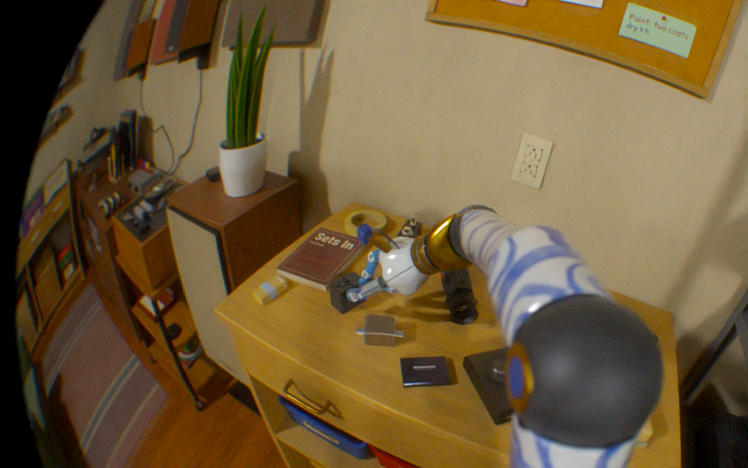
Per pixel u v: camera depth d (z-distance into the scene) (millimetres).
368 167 910
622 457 223
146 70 741
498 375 576
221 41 711
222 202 712
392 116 824
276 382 617
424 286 767
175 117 893
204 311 827
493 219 411
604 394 197
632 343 208
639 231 874
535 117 778
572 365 199
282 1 612
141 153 1030
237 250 727
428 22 685
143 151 1020
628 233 883
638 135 757
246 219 727
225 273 721
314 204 1004
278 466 1046
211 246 667
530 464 225
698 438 986
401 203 952
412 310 704
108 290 890
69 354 587
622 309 226
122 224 628
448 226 505
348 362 568
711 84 648
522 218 914
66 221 673
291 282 656
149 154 1023
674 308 965
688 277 910
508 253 288
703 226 834
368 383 552
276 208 832
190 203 667
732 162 741
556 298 243
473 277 835
